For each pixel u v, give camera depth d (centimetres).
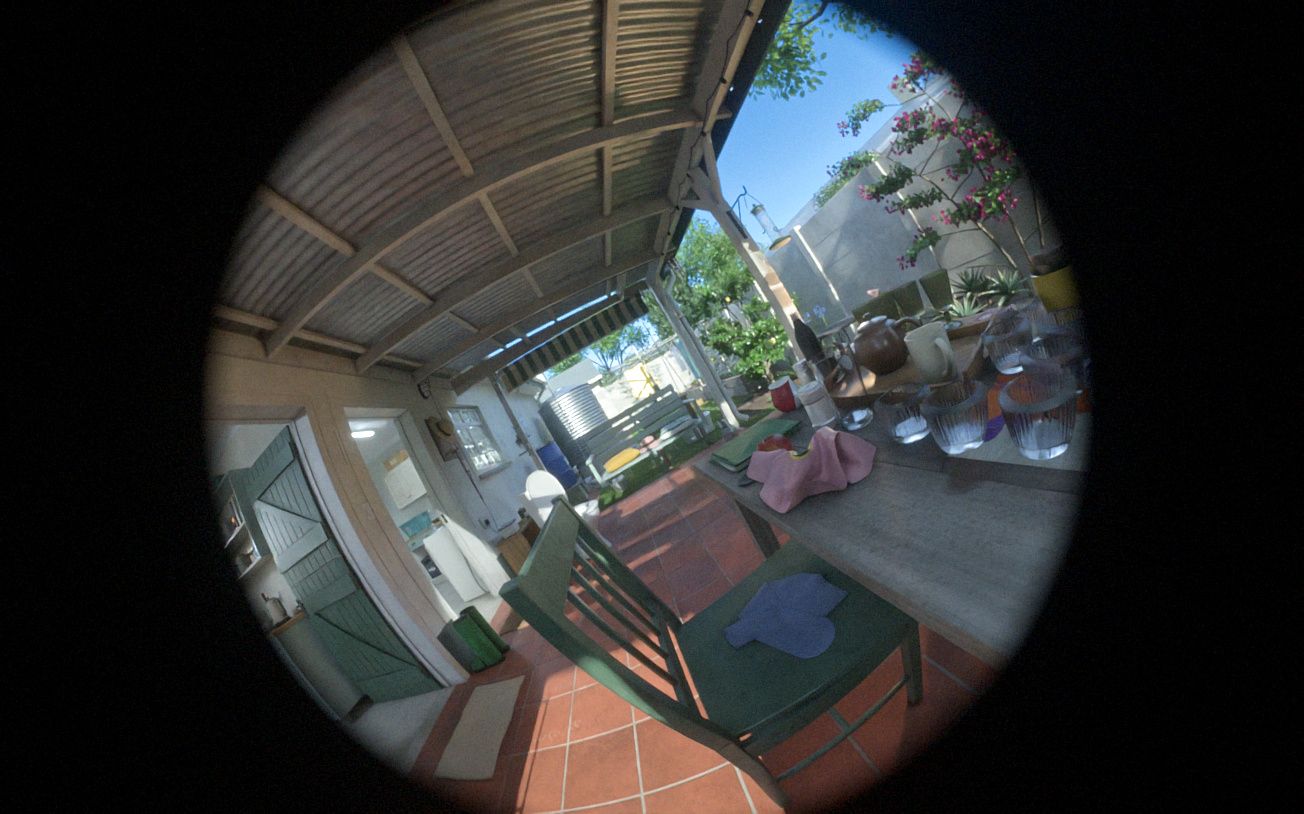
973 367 31.5
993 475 19.0
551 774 57.6
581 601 36.6
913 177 163.5
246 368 79.4
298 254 78.9
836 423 56.2
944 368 37.6
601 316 377.0
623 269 297.2
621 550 233.3
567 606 182.8
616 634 36.8
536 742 74.4
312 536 113.1
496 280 197.7
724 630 56.1
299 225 66.1
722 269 476.7
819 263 336.1
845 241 279.4
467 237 158.4
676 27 73.6
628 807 41.4
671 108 127.7
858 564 23.8
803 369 85.8
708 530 193.9
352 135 55.6
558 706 93.7
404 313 183.9
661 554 195.6
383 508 156.5
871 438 43.1
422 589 148.1
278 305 89.1
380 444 420.4
